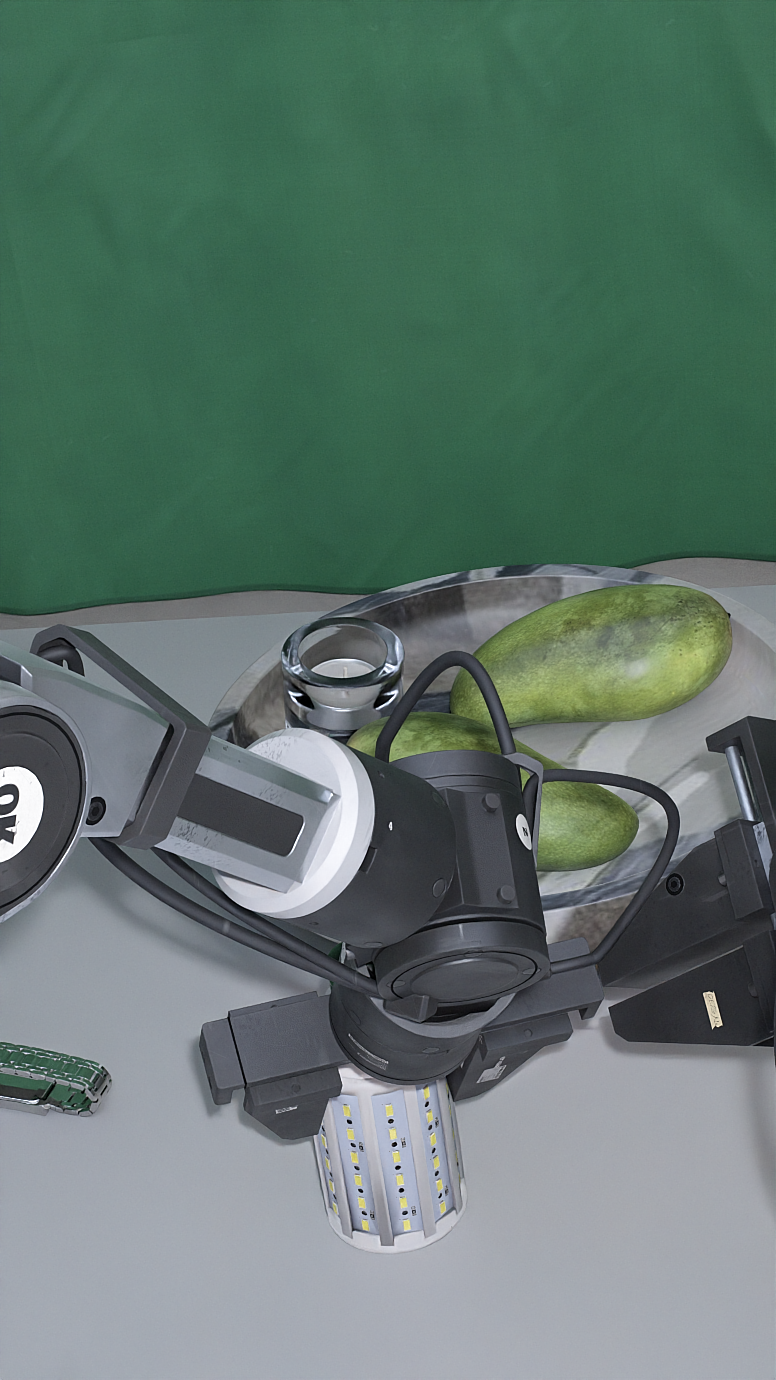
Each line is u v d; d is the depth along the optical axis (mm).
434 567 1599
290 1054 1050
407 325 1522
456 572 1599
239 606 1659
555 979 1074
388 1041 1010
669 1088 1235
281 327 1536
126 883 1408
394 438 1559
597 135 1463
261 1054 1049
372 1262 1168
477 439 1552
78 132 1479
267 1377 1121
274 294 1527
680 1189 1182
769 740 1045
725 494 1580
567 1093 1240
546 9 1422
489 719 1439
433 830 892
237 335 1545
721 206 1486
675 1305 1128
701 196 1485
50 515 1604
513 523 1577
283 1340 1137
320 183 1485
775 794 1034
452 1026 969
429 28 1431
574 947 1081
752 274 1502
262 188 1494
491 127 1454
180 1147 1240
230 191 1499
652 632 1422
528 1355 1115
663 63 1448
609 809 1334
